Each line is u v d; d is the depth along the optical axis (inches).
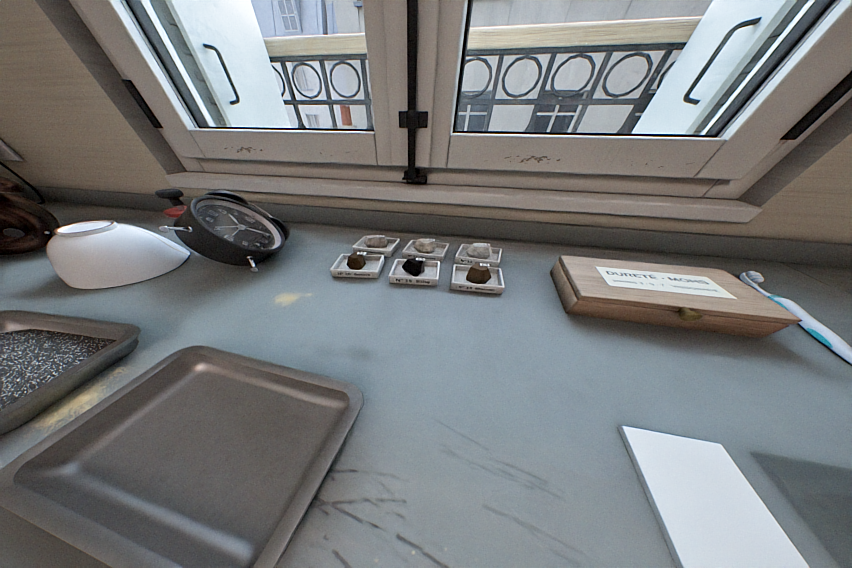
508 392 7.84
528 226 17.04
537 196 15.56
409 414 7.22
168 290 12.35
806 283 13.49
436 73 12.86
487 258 15.14
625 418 7.18
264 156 18.33
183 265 14.49
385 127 15.26
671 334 10.09
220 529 5.08
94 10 13.64
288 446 6.39
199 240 11.61
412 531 5.15
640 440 6.50
